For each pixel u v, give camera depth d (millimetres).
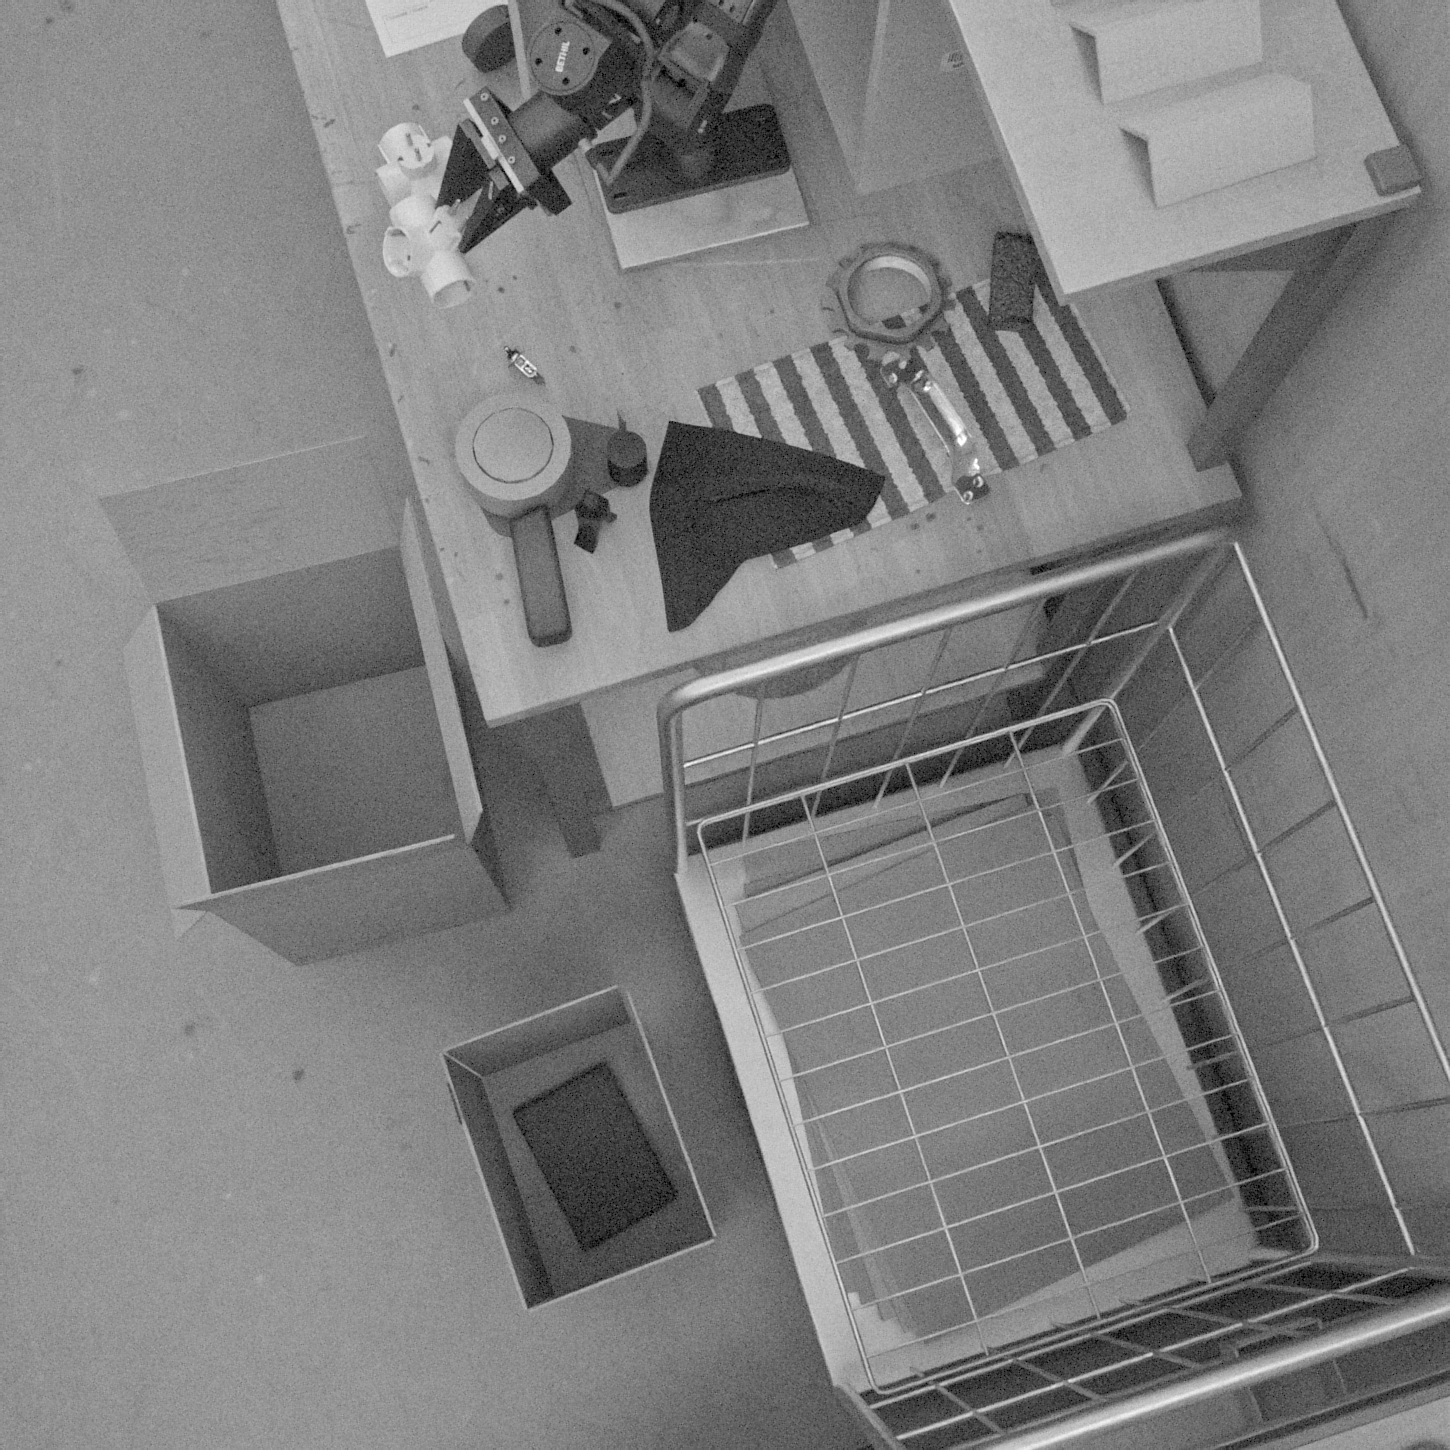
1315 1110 2205
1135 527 1816
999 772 2509
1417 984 1633
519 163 1591
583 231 1893
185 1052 2581
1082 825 2491
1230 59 1355
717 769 2425
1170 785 2379
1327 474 1677
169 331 2848
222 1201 2532
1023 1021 2388
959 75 1743
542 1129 2528
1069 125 1350
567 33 1513
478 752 2686
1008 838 2446
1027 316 1843
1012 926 2418
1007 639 2469
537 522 1770
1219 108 1319
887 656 2463
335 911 2317
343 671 2651
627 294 1876
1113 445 1836
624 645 1786
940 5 1627
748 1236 2521
